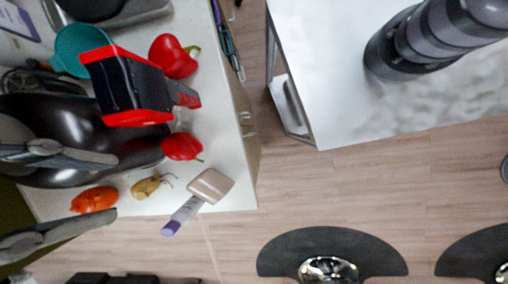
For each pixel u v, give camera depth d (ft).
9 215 0.963
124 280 5.515
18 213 0.997
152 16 0.919
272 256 4.652
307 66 1.270
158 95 0.563
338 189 3.978
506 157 3.337
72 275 6.043
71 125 0.602
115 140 0.710
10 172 0.623
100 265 5.718
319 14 1.182
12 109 0.567
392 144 3.585
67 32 0.859
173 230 0.779
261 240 4.611
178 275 5.345
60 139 0.586
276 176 4.106
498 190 3.526
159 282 5.507
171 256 5.191
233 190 1.149
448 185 3.633
